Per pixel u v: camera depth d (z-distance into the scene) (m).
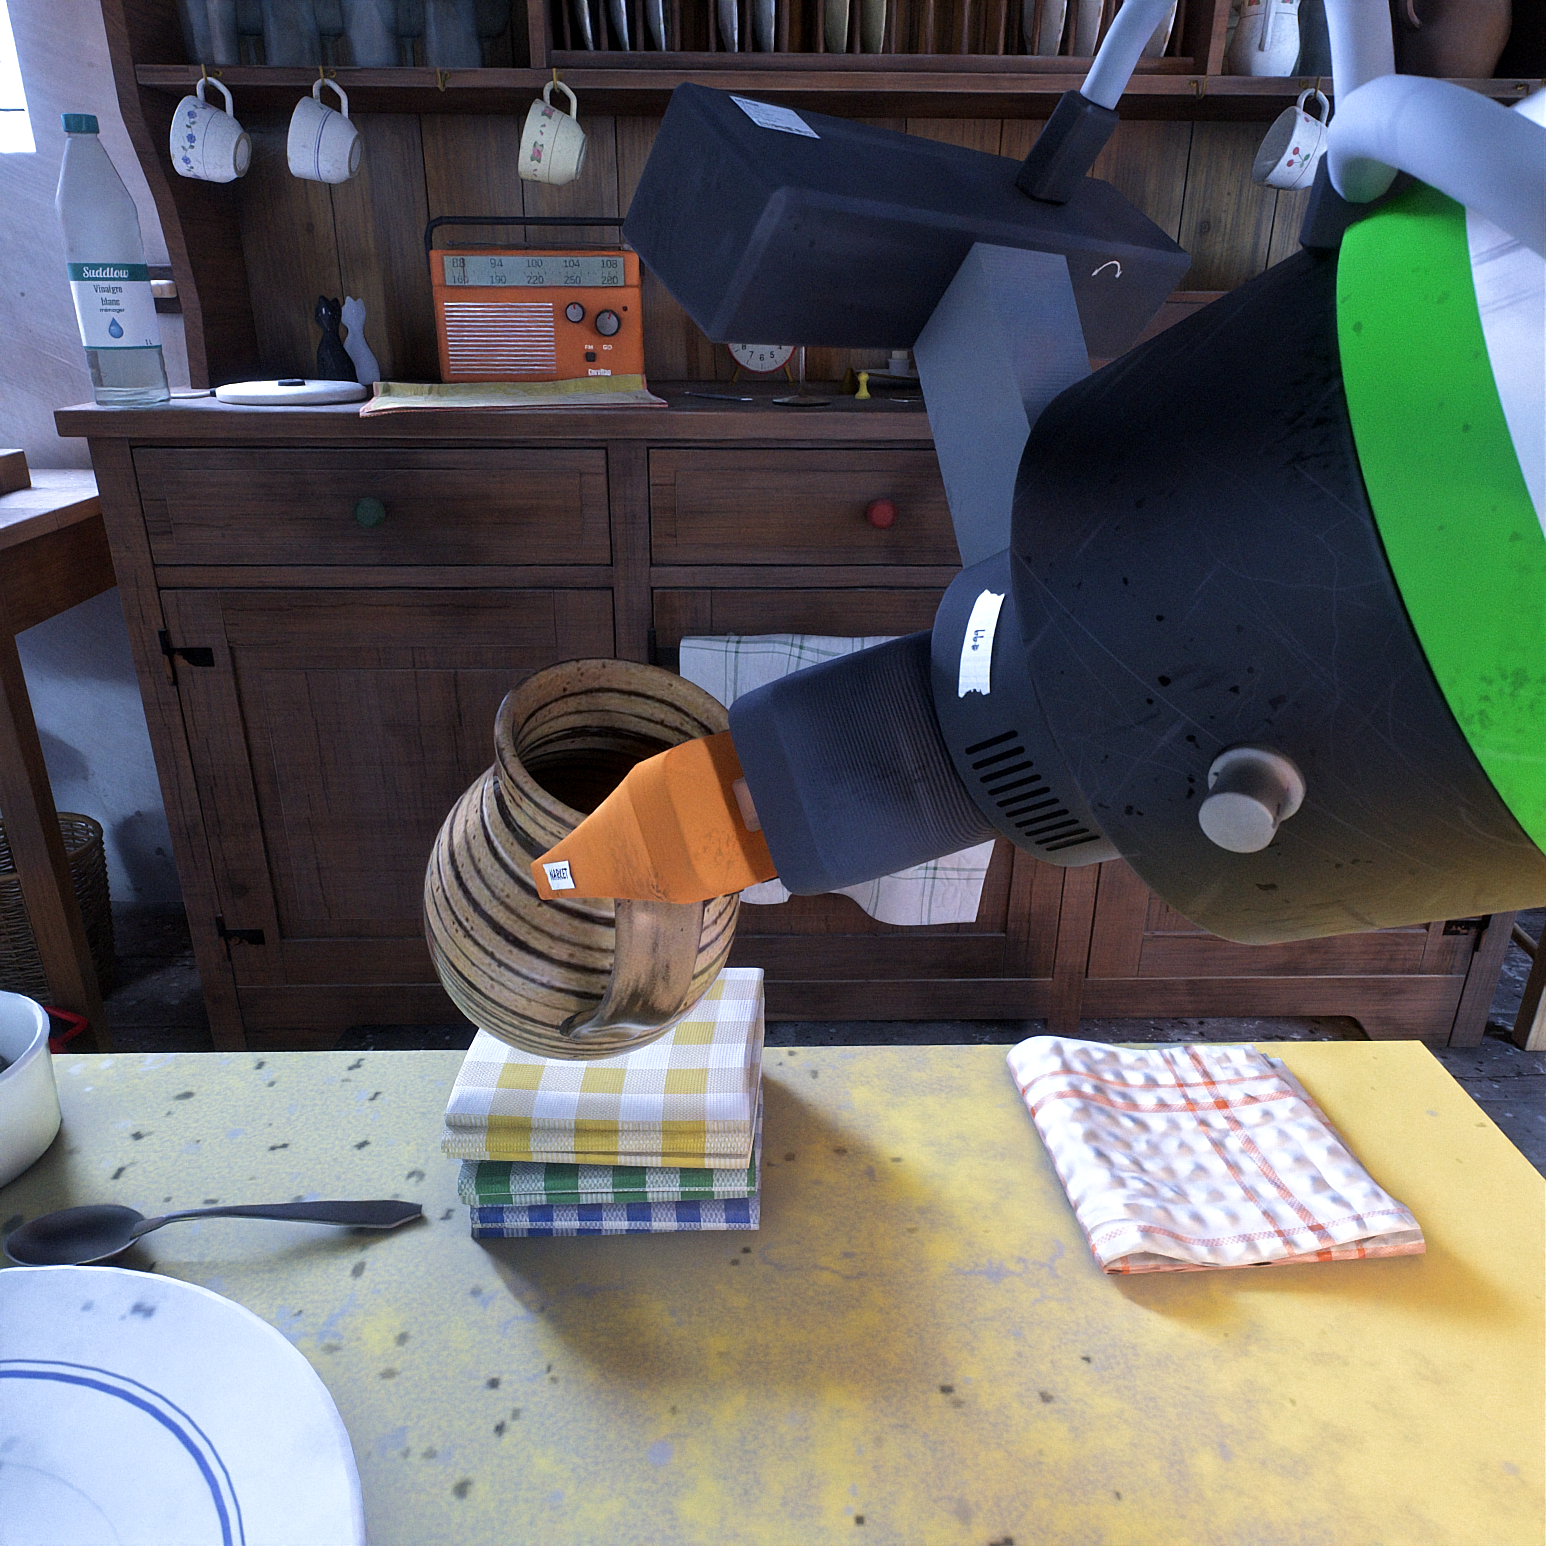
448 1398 0.358
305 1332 0.380
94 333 1.274
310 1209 0.420
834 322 0.196
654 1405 0.356
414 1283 0.399
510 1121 0.399
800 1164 0.454
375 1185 0.442
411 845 1.539
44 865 1.499
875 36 1.403
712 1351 0.374
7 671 1.411
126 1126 0.472
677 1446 0.344
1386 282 0.133
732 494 1.369
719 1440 0.346
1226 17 1.360
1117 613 0.157
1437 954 1.638
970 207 0.201
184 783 1.495
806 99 1.444
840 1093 0.494
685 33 1.561
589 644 1.438
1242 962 1.636
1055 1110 0.462
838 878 0.203
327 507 1.364
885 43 1.571
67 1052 1.469
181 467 1.345
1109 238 0.228
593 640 1.436
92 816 1.994
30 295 1.681
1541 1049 1.693
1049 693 0.167
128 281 1.268
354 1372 0.366
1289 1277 0.404
